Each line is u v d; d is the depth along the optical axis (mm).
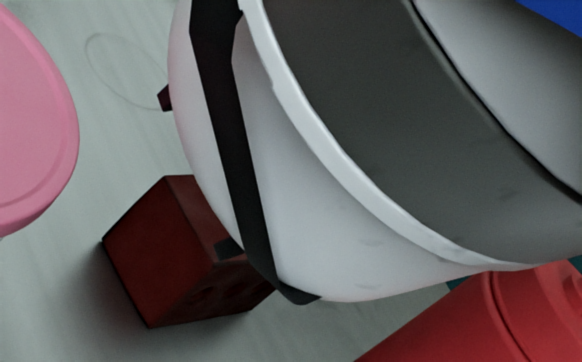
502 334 209
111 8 511
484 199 80
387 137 81
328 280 128
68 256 337
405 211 89
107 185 389
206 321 373
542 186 75
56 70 269
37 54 269
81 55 449
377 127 81
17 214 212
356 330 460
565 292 217
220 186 129
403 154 81
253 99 113
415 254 109
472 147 75
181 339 353
